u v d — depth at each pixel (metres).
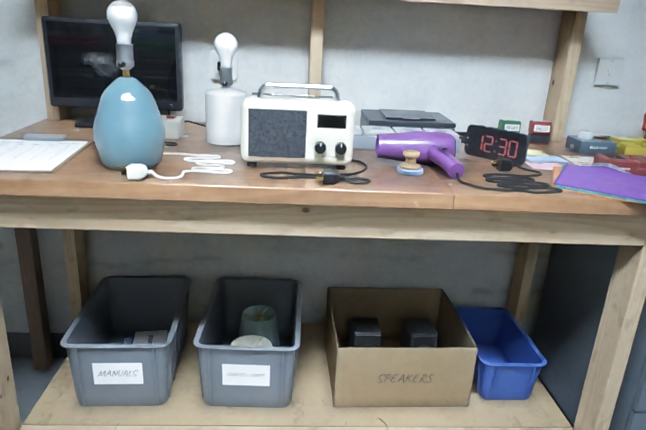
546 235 1.229
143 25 1.526
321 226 1.193
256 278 1.841
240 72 1.704
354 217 1.190
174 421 1.471
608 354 1.375
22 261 1.789
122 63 1.109
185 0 1.626
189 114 1.739
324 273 1.952
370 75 1.728
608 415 1.411
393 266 1.957
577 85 1.773
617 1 1.487
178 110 1.614
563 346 1.789
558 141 1.740
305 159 1.242
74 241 1.754
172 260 1.904
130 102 1.120
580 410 1.495
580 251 1.704
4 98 1.693
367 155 1.420
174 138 1.475
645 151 1.595
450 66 1.732
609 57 1.749
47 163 1.170
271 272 1.939
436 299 1.870
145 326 1.853
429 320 1.895
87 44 1.529
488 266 1.977
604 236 1.238
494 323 1.883
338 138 1.228
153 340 1.758
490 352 1.859
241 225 1.183
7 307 1.931
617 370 1.364
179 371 1.677
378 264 1.951
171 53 1.556
